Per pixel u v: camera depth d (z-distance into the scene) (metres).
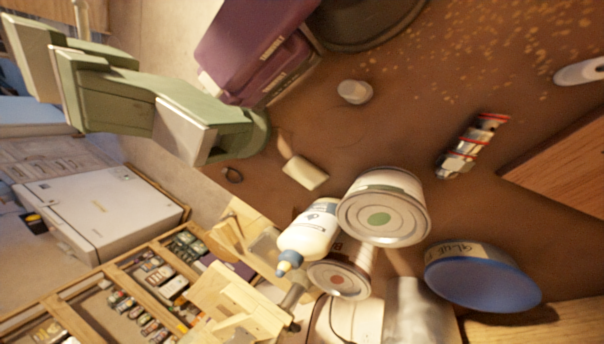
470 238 0.256
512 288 0.216
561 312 0.232
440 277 0.249
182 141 0.238
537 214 0.214
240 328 0.418
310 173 0.298
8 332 1.432
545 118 0.180
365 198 0.185
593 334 0.202
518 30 0.164
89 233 1.687
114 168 2.328
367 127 0.250
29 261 1.828
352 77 0.233
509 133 0.195
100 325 1.692
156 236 2.309
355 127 0.256
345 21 0.172
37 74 0.235
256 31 0.156
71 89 0.208
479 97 0.193
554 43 0.160
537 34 0.161
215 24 0.168
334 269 0.255
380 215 0.191
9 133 2.191
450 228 0.261
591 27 0.149
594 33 0.150
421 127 0.225
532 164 0.184
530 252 0.233
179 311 1.987
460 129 0.210
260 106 0.260
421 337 0.234
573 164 0.172
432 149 0.230
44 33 0.215
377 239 0.203
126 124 0.248
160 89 0.236
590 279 0.219
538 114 0.181
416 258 0.304
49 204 1.724
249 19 0.155
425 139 0.228
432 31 0.187
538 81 0.172
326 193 0.323
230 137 0.280
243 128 0.272
